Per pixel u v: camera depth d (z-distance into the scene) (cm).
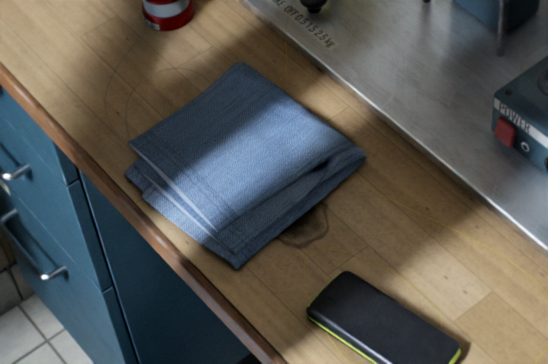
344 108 114.5
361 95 113.8
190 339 174.9
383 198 107.7
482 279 101.7
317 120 111.9
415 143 110.3
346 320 98.4
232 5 124.3
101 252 149.8
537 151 105.3
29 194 158.2
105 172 112.2
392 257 103.7
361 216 106.6
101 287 154.1
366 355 97.0
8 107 140.9
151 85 118.3
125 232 150.2
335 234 105.7
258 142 111.3
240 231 105.3
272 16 121.1
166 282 162.4
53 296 185.8
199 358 179.7
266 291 102.6
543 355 96.8
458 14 119.4
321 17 120.5
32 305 207.0
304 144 110.3
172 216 107.5
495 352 97.3
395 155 110.6
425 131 110.5
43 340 202.5
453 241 104.3
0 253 197.0
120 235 150.0
